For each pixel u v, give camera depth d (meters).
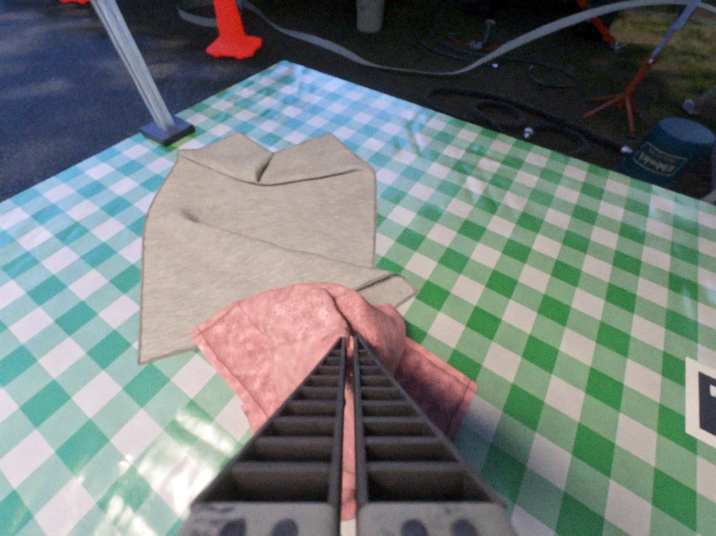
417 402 0.267
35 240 0.367
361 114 0.550
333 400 0.097
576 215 0.411
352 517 0.216
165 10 3.406
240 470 0.068
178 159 0.460
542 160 0.481
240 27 2.676
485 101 2.271
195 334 0.298
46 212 0.394
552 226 0.398
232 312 0.308
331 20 3.333
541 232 0.392
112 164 0.453
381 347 0.210
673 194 0.440
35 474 0.235
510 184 0.446
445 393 0.272
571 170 0.468
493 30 3.241
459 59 2.789
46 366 0.282
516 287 0.343
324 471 0.068
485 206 0.418
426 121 0.541
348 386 0.152
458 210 0.412
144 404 0.265
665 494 0.236
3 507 0.223
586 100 2.382
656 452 0.252
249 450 0.075
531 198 0.429
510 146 0.501
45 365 0.282
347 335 0.164
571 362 0.294
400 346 0.246
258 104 0.563
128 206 0.404
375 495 0.069
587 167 0.473
